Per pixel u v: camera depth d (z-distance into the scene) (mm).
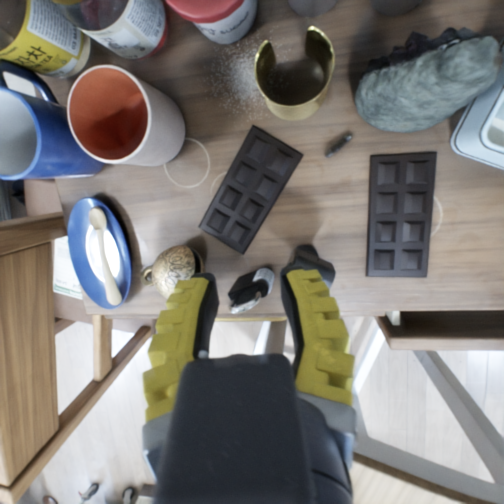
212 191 318
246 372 53
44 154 246
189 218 329
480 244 284
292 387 51
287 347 1232
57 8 254
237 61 285
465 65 151
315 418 72
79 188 344
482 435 477
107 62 306
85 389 565
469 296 296
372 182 285
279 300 332
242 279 316
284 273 145
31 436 417
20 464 402
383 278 307
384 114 238
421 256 291
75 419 510
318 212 304
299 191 302
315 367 93
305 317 114
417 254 289
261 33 276
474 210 278
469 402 546
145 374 94
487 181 271
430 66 169
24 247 352
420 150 275
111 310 375
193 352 104
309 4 242
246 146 297
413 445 1233
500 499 358
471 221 281
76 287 799
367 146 282
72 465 1615
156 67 299
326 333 105
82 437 1554
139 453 1510
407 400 1193
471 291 295
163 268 286
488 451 456
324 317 114
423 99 196
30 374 399
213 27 245
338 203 298
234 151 304
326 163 292
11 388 370
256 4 260
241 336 1258
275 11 270
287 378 52
